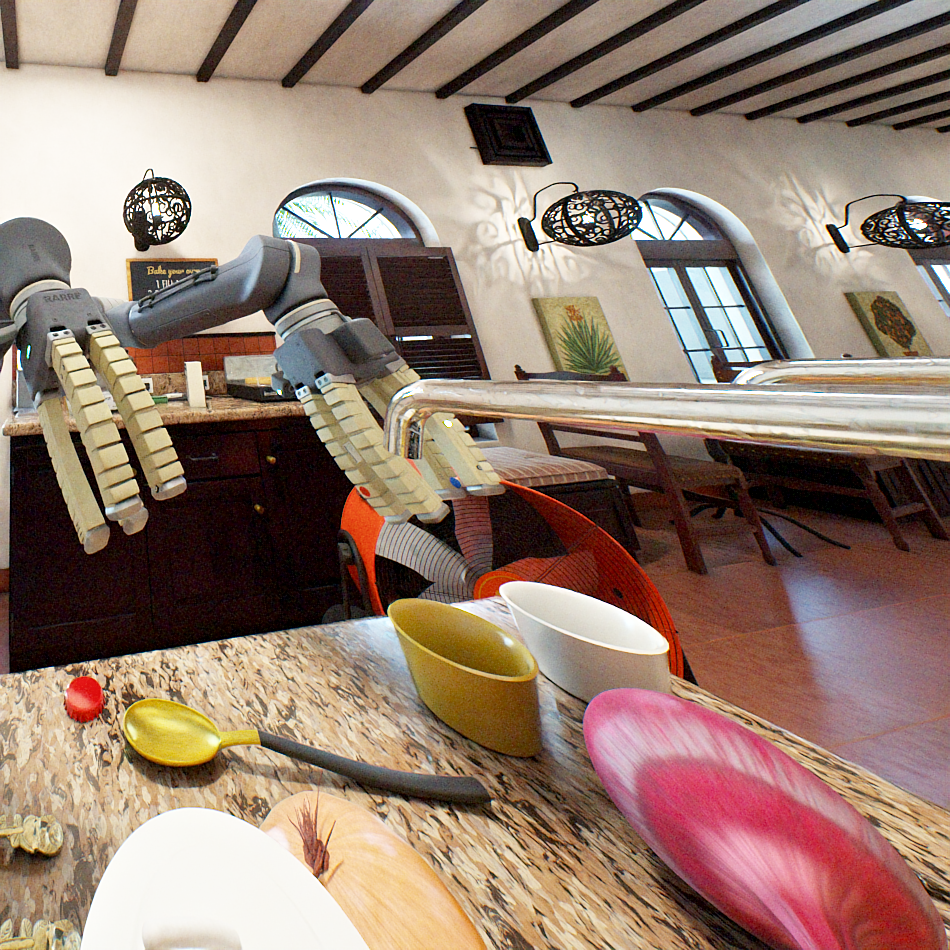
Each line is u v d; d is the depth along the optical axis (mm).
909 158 3637
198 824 81
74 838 183
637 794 159
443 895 112
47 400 277
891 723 1006
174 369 2110
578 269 2712
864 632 1308
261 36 2376
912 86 3075
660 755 158
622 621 259
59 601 1302
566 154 3000
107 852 178
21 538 1331
